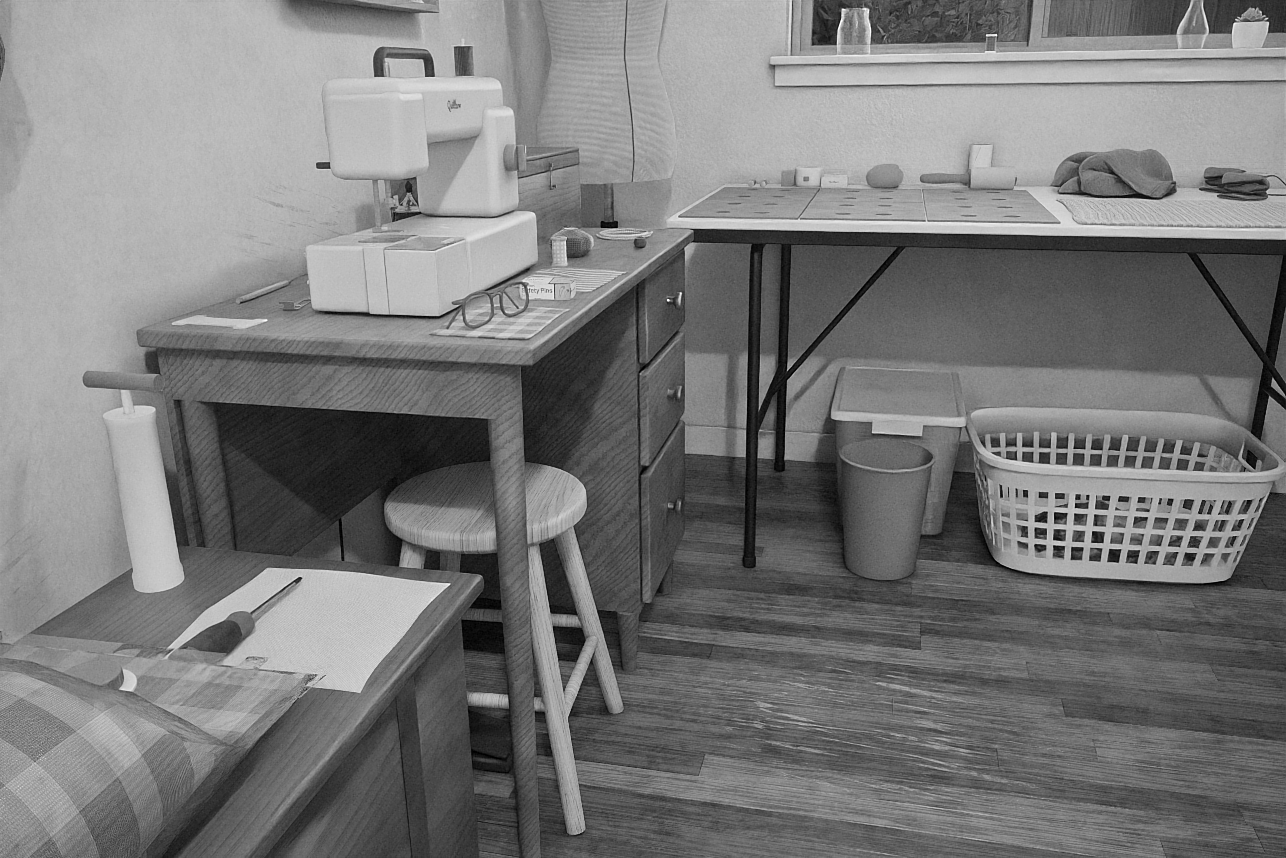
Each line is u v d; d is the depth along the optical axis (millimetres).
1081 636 2002
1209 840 1465
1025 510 2537
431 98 1279
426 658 1027
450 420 1823
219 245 1413
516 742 1313
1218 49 2373
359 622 1061
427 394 1180
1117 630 2022
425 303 1244
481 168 1461
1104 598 2146
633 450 1761
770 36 2613
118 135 1218
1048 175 2568
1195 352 2619
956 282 2697
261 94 1484
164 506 1120
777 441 2839
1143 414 2451
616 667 1916
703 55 2663
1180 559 2161
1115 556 2325
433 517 1449
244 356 1219
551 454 1799
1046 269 2638
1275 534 2433
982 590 2186
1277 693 1810
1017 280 2662
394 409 1196
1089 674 1875
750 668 1908
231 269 1442
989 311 2701
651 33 2349
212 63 1375
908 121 2602
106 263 1212
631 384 1725
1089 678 1862
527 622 1263
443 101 1313
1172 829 1488
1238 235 1821
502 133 1474
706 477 2826
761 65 2639
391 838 1031
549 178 1825
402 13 1884
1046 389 2731
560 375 1749
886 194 2388
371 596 1115
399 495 1525
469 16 2173
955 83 2540
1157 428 2451
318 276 1265
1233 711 1761
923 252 2693
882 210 2102
